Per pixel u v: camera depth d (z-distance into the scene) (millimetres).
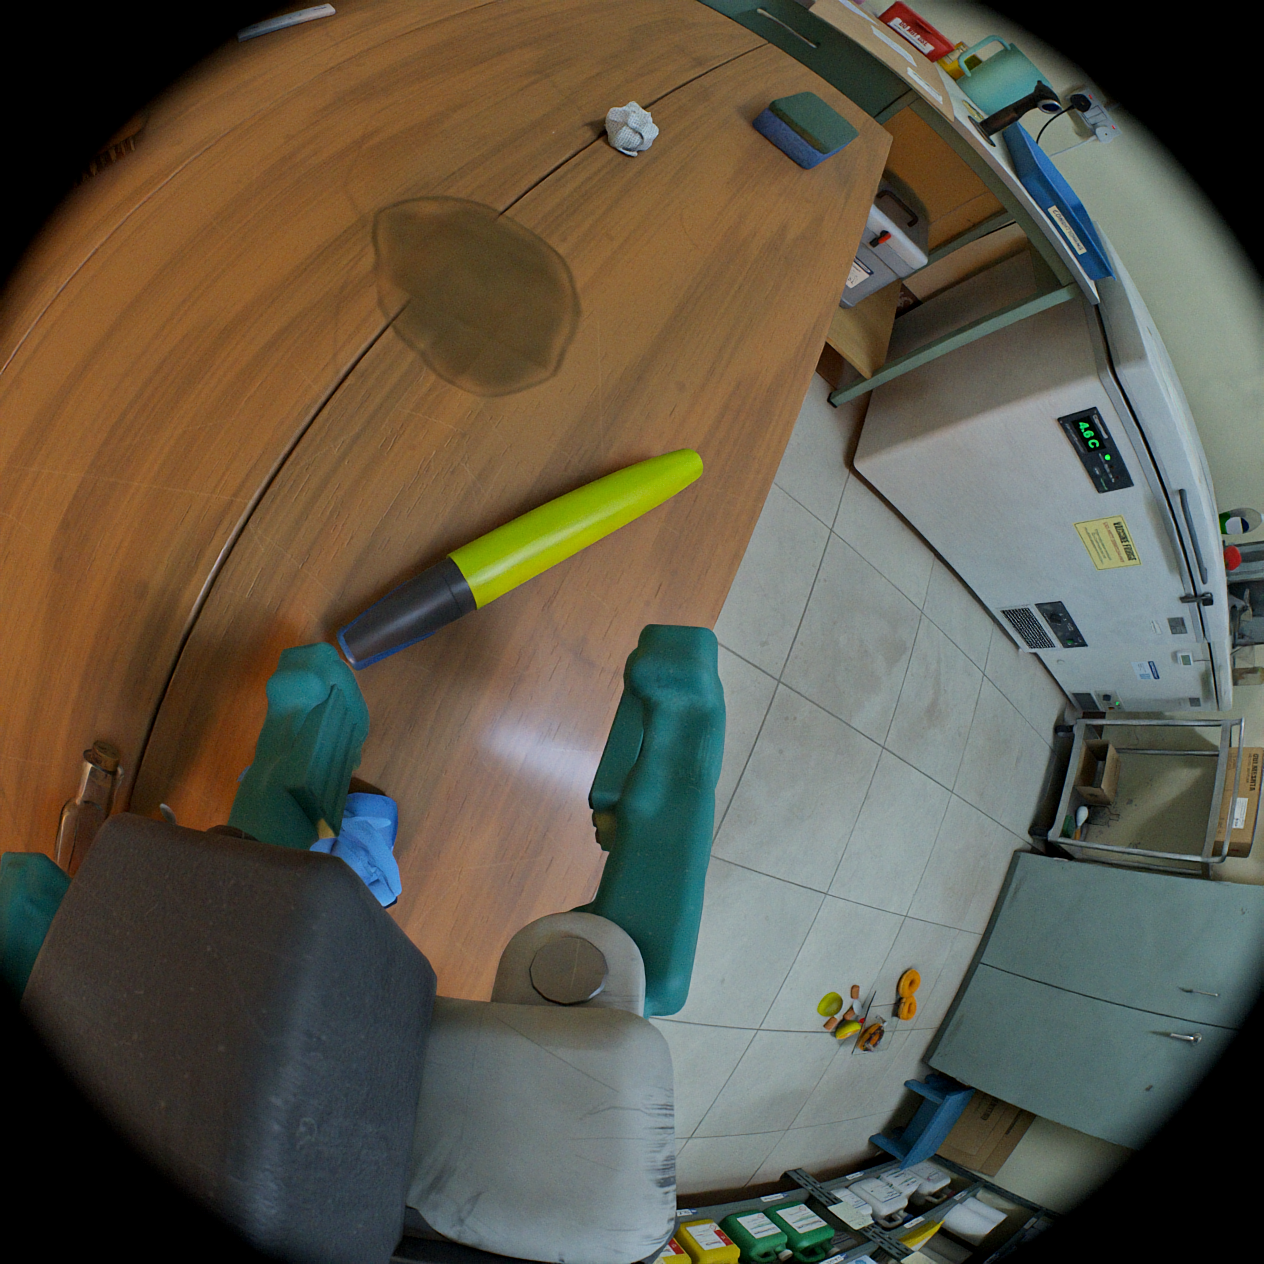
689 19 264
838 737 1272
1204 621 935
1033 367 830
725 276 238
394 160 169
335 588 163
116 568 127
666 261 223
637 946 63
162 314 130
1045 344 811
